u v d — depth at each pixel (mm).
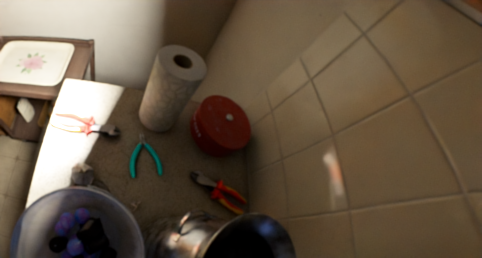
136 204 444
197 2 696
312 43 298
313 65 297
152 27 874
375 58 158
